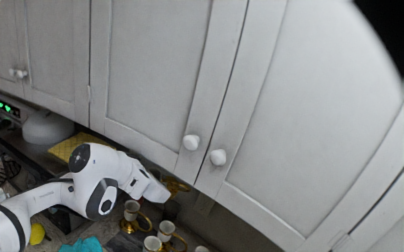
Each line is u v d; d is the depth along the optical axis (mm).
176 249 1018
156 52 416
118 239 1043
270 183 403
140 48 433
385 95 144
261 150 383
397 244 208
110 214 1131
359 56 149
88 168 506
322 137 273
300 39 210
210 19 290
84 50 527
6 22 653
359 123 205
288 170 358
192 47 357
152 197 629
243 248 909
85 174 514
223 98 378
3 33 705
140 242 1036
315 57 209
